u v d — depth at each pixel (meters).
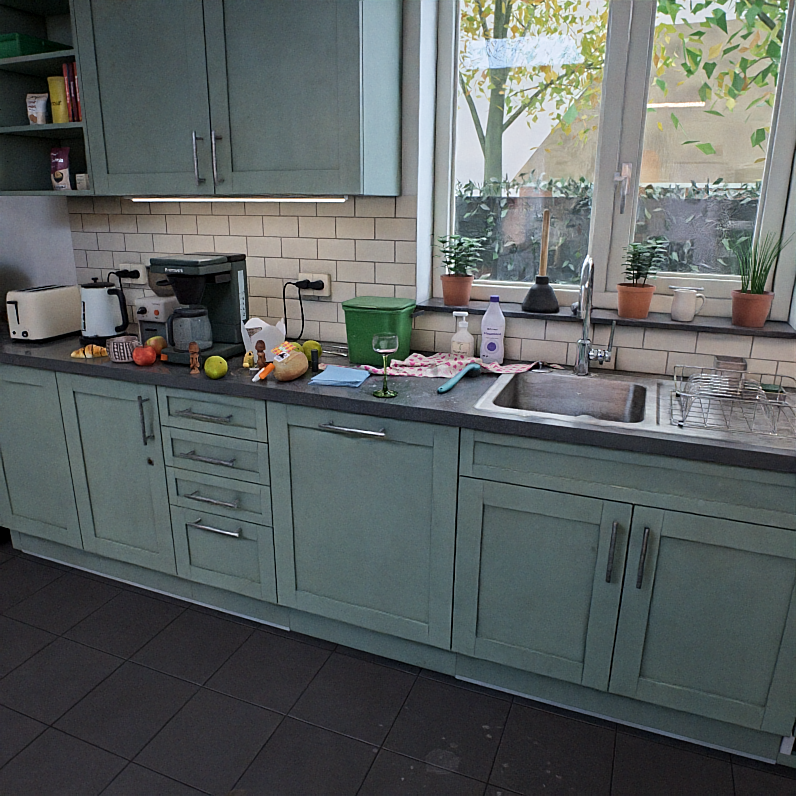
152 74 2.035
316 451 1.866
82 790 1.569
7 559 2.588
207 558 2.158
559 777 1.624
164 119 2.064
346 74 1.792
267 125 1.934
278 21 1.832
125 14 2.013
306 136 1.896
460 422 1.637
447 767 1.654
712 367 1.939
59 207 2.755
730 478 1.451
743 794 1.569
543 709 1.848
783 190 1.907
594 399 1.957
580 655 1.722
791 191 1.881
